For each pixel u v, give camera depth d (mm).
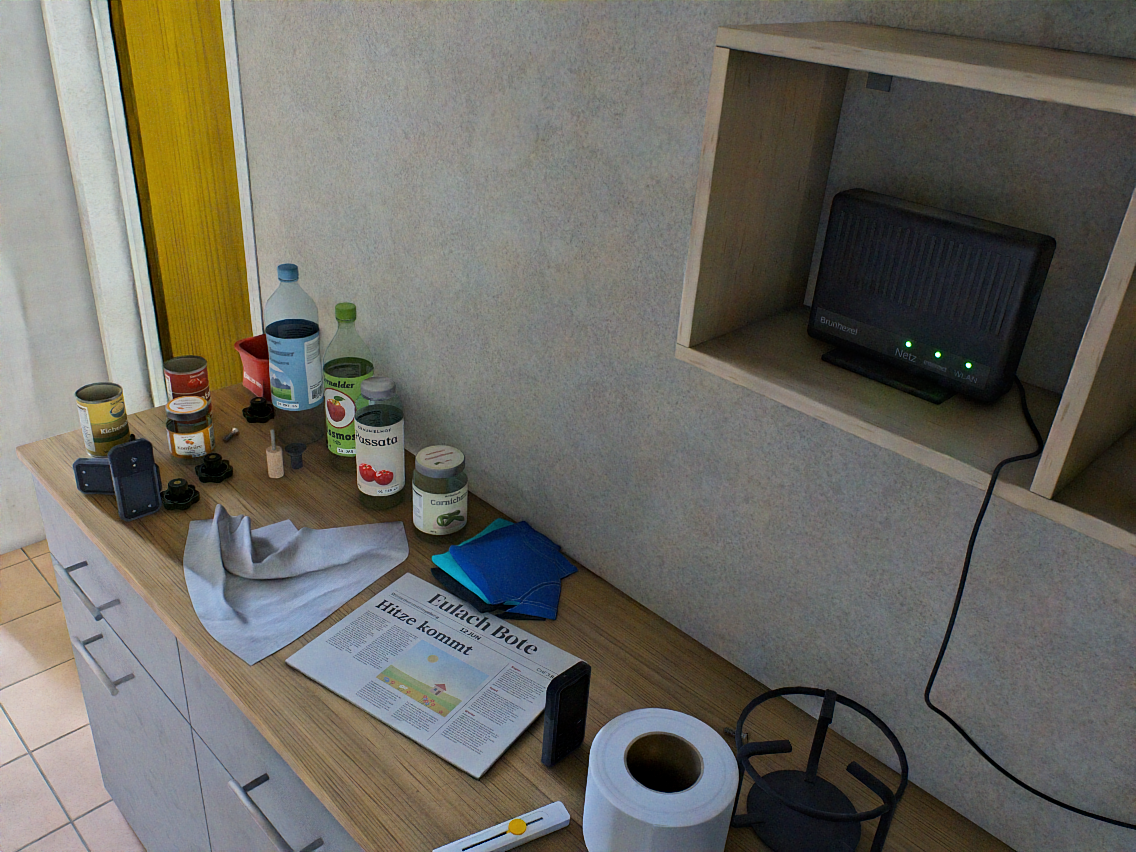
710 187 831
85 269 2663
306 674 1200
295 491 1574
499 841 993
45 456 1621
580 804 1056
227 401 1836
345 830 1067
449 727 1135
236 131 1816
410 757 1099
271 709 1150
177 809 1615
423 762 1094
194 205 2707
